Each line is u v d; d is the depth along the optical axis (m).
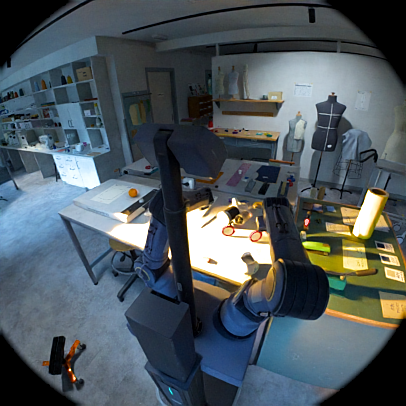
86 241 2.678
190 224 1.381
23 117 4.846
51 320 1.707
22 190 4.244
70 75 3.674
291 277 0.312
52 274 2.190
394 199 2.931
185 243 0.498
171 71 4.517
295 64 3.033
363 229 1.158
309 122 3.356
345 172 3.445
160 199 0.530
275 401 1.148
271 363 1.263
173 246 0.496
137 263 0.746
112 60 3.132
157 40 3.614
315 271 0.324
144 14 2.116
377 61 2.444
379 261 1.016
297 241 0.410
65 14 1.563
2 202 3.802
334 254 1.098
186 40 3.534
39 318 1.715
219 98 3.698
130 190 1.593
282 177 1.942
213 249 1.168
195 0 1.807
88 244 2.625
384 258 1.027
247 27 2.950
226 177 2.006
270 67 3.221
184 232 0.481
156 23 2.507
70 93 3.906
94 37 2.722
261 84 3.416
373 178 3.257
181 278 0.553
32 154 5.130
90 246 2.590
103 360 1.432
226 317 0.673
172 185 0.414
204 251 1.158
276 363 1.236
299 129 3.145
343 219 1.358
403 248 2.187
